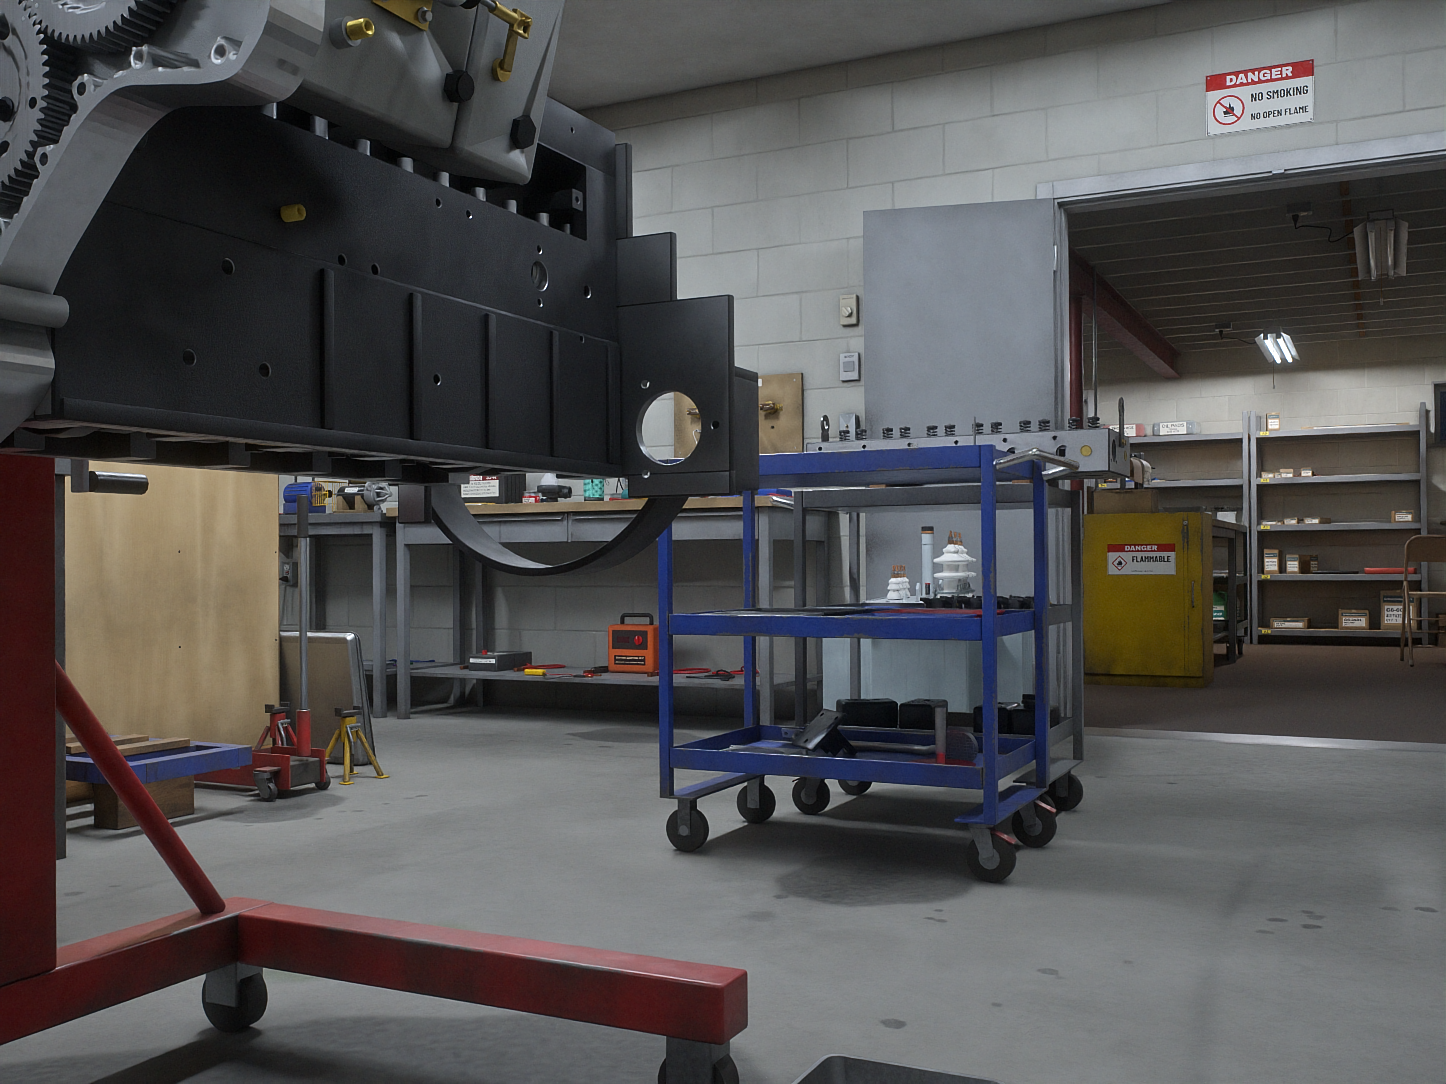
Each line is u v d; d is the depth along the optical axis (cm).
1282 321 983.4
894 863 292.1
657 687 588.2
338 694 438.4
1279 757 444.8
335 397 121.6
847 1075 164.1
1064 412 515.3
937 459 275.2
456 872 286.3
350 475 163.1
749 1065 175.2
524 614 619.2
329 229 121.8
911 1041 183.6
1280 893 263.6
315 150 120.3
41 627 158.9
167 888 273.7
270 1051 181.3
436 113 115.5
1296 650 964.9
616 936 236.3
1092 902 257.6
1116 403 1126.7
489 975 166.9
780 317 562.8
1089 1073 171.7
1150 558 694.1
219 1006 189.5
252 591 435.7
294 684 446.3
